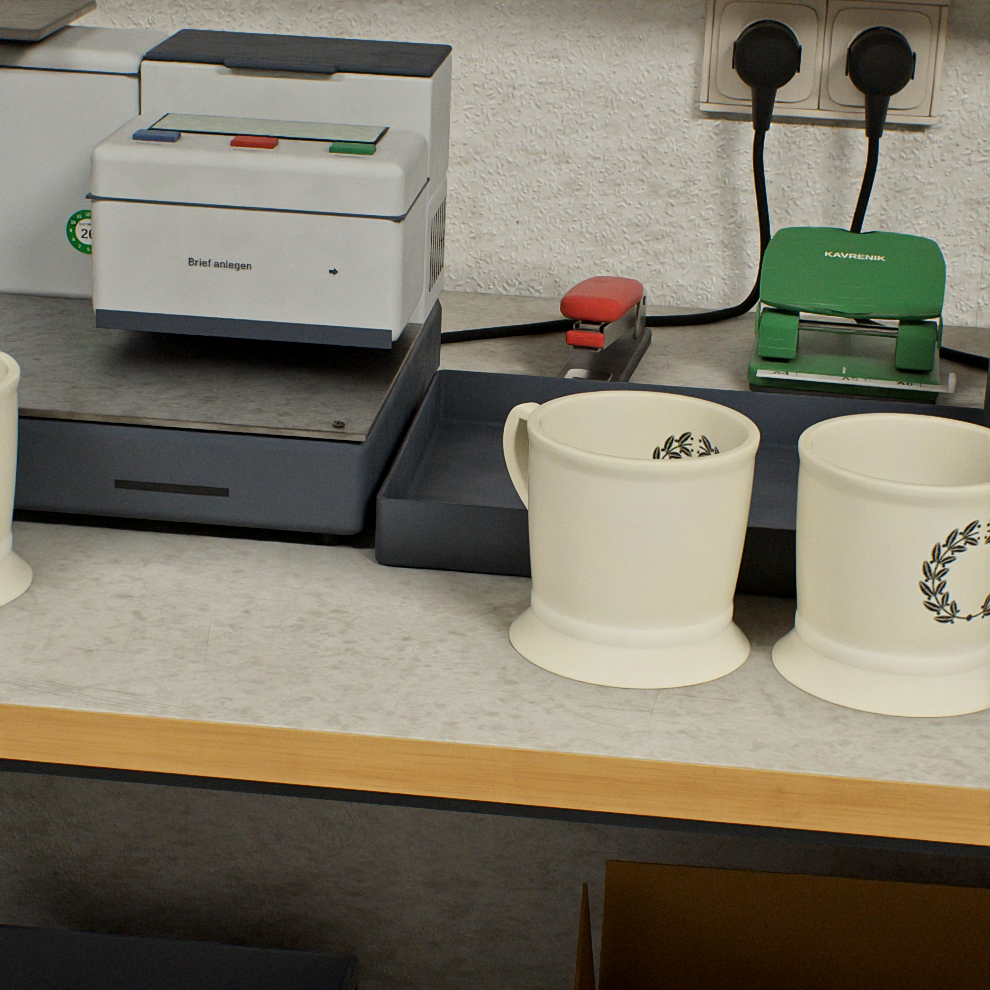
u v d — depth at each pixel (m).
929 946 1.605
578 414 1.077
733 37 1.548
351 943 1.810
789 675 1.040
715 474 1.006
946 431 1.065
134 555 1.145
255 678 1.019
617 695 1.018
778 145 1.578
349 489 1.143
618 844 1.758
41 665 1.022
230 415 1.151
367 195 1.200
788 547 1.118
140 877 1.812
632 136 1.587
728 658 1.048
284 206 1.206
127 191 1.213
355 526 1.151
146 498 1.156
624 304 1.402
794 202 1.589
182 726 0.979
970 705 1.017
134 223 1.218
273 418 1.149
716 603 1.037
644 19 1.561
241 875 1.802
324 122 1.285
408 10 1.576
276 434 1.138
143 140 1.221
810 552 1.022
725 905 1.610
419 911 1.795
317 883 1.797
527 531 1.130
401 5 1.575
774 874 1.605
